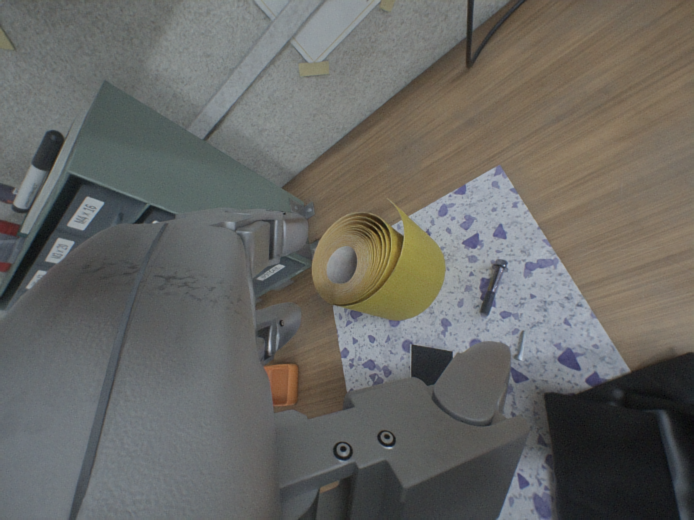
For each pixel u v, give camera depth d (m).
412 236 0.286
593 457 0.216
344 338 0.419
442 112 0.433
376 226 0.329
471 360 0.084
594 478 0.213
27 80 0.397
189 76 0.430
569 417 0.232
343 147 0.556
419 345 0.338
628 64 0.301
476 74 0.416
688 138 0.255
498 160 0.357
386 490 0.052
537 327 0.281
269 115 0.506
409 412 0.062
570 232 0.289
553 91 0.341
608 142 0.292
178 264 0.052
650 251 0.249
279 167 0.609
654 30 0.296
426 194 0.407
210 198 0.387
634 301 0.246
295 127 0.535
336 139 0.575
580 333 0.260
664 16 0.294
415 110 0.468
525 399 0.270
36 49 0.371
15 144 0.468
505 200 0.336
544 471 0.248
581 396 0.245
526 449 0.259
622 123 0.289
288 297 0.524
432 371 0.322
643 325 0.238
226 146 0.543
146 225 0.068
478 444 0.056
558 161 0.315
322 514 0.060
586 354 0.254
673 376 0.214
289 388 0.431
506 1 0.422
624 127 0.287
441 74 0.457
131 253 0.053
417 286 0.308
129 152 0.321
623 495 0.199
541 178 0.320
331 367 0.419
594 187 0.288
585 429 0.222
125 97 0.349
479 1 0.416
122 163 0.309
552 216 0.303
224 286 0.052
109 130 0.313
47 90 0.412
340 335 0.425
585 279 0.270
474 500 0.058
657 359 0.228
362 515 0.053
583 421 0.224
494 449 0.056
